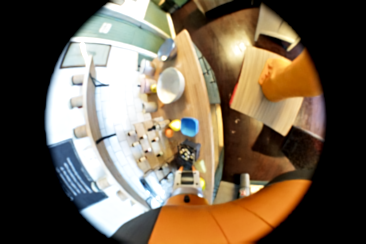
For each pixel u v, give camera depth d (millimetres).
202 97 300
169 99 388
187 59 287
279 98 115
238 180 984
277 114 157
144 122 476
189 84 323
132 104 521
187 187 99
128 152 450
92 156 153
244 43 458
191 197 70
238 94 266
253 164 778
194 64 275
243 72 218
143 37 556
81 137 118
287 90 62
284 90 73
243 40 440
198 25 678
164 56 352
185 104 368
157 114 576
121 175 334
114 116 388
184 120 376
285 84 61
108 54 239
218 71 884
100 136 264
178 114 417
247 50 160
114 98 383
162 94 391
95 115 243
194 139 386
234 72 744
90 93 173
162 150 547
